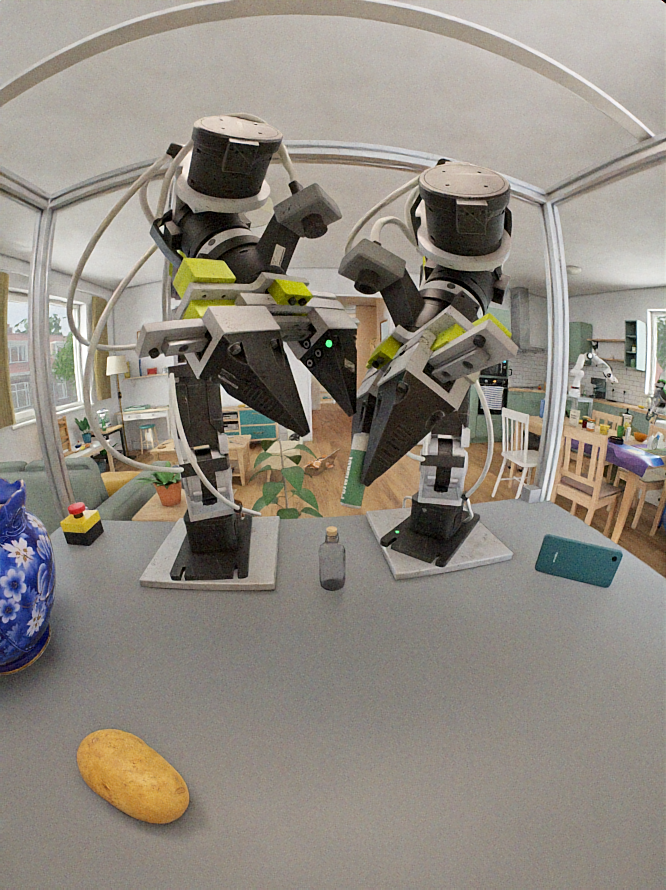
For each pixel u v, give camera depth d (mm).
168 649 320
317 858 100
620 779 87
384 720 237
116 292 221
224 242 185
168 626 359
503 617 355
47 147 732
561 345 578
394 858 96
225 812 137
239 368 163
